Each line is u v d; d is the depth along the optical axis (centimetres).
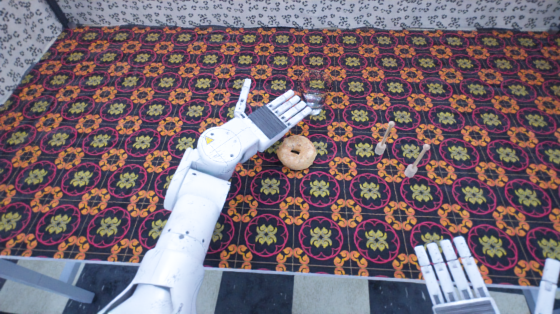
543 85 85.0
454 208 64.2
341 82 88.0
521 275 56.2
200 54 97.4
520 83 85.7
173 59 96.3
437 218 63.1
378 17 100.6
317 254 59.4
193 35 103.7
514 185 67.0
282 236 61.7
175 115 82.1
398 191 66.9
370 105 82.3
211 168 54.0
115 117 82.3
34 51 97.3
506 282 55.6
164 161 73.3
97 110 84.0
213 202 50.6
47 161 74.3
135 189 69.0
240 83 88.9
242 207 65.7
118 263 60.4
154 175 71.1
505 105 81.0
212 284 125.9
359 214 64.0
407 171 68.2
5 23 87.8
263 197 67.0
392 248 59.7
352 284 124.4
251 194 67.5
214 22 106.5
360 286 123.9
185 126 79.7
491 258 58.1
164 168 72.1
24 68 94.4
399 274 56.8
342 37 100.7
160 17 105.4
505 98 82.5
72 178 71.2
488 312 40.1
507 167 69.8
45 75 93.3
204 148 52.6
